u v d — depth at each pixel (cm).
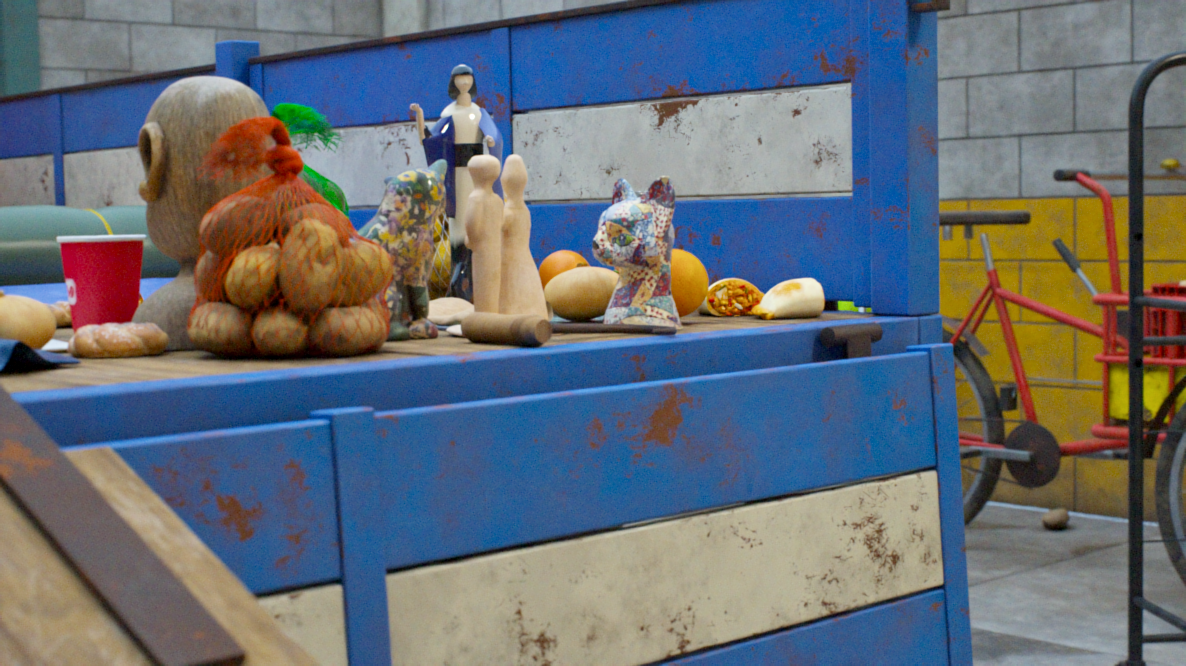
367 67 270.6
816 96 204.4
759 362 175.4
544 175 241.2
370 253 156.1
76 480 110.2
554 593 148.4
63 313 204.3
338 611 133.5
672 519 159.4
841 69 201.4
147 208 168.9
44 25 681.2
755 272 213.3
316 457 132.6
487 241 172.5
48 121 354.0
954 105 570.3
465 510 142.2
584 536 151.9
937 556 185.0
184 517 124.9
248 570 128.3
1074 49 536.1
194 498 125.5
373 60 269.3
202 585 104.1
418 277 172.2
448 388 148.6
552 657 148.0
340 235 157.1
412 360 148.5
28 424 115.4
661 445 157.7
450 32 253.8
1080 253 539.0
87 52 694.0
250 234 154.3
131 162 329.0
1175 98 512.1
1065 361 545.4
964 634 187.1
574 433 150.6
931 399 185.2
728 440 163.7
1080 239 538.7
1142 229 330.9
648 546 156.1
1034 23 546.0
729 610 163.0
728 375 164.1
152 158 164.8
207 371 141.3
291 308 151.9
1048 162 545.4
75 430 125.5
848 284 202.6
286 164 156.2
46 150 355.5
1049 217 546.4
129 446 122.2
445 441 141.1
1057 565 469.1
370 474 135.5
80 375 140.0
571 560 149.8
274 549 129.9
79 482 110.1
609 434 153.3
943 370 186.1
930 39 193.1
